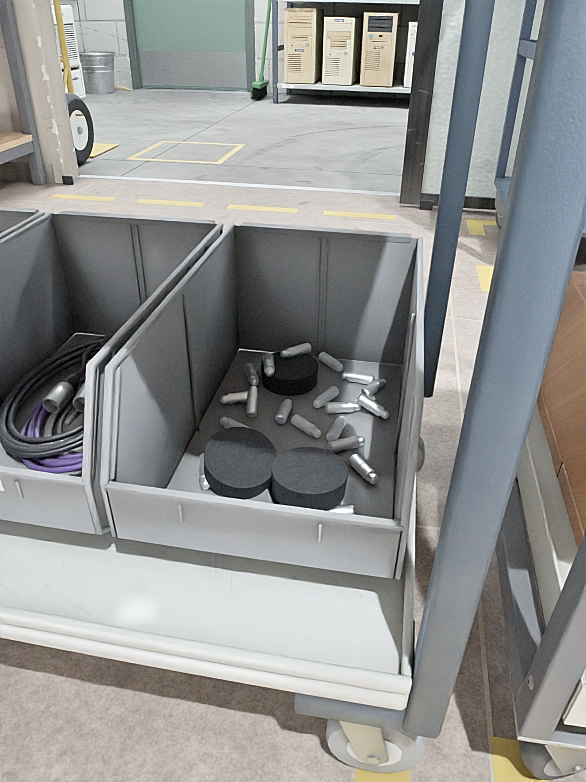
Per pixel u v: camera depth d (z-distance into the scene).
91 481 0.418
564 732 0.413
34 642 0.416
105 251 0.696
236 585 0.443
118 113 3.426
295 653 0.397
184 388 0.546
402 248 0.634
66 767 0.488
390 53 3.582
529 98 0.201
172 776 0.484
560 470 0.537
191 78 4.351
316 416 0.618
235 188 2.038
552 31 0.178
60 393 0.593
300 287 0.678
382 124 3.214
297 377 0.639
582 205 0.202
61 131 2.015
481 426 0.257
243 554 0.420
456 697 0.545
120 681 0.553
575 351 0.531
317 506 0.478
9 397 0.605
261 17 4.024
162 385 0.491
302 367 0.656
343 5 3.904
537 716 0.393
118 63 4.339
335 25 3.551
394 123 3.251
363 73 3.664
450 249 0.642
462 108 0.566
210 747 0.505
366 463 0.541
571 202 0.202
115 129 2.982
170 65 4.327
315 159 2.443
